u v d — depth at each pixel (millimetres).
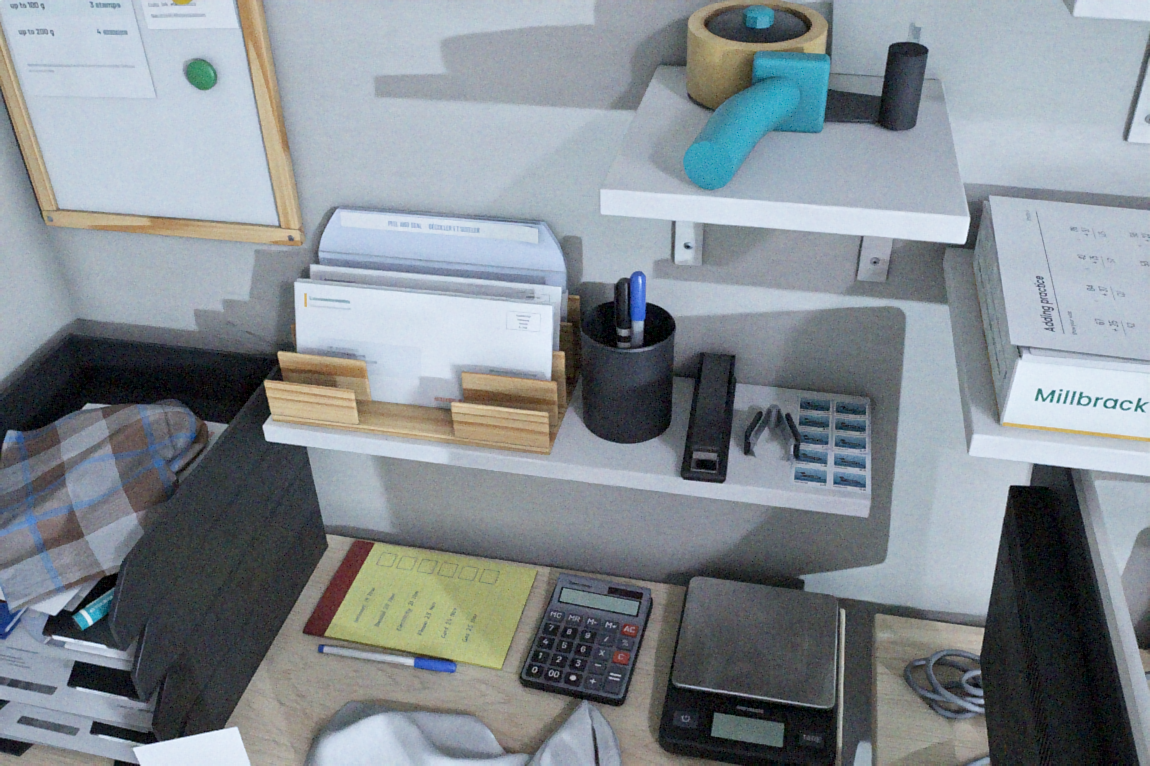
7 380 1045
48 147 1009
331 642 1083
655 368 881
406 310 936
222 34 899
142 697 860
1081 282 697
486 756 944
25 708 1012
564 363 932
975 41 772
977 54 777
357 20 873
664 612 1105
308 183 976
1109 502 976
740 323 957
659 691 1021
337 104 922
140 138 979
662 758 959
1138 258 722
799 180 650
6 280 1029
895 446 995
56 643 914
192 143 969
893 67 682
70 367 1101
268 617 1068
